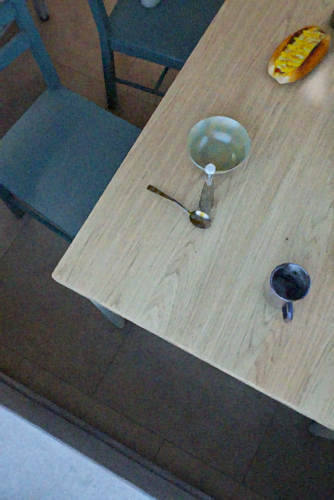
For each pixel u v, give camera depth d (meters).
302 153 1.166
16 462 0.982
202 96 1.230
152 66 2.187
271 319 1.044
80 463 0.976
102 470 0.970
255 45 1.272
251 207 1.128
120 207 1.144
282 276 1.062
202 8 1.704
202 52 1.273
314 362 1.012
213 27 1.297
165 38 1.670
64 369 1.780
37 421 1.309
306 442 1.665
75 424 1.613
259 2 1.317
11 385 1.663
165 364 1.769
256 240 1.102
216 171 1.091
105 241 1.118
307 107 1.206
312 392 0.993
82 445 1.330
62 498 0.957
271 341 1.029
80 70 2.198
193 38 1.665
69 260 1.108
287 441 1.669
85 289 1.084
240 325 1.043
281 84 1.230
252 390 1.727
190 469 1.655
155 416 1.714
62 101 1.608
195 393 1.732
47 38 2.265
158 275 1.086
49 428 1.306
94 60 2.212
